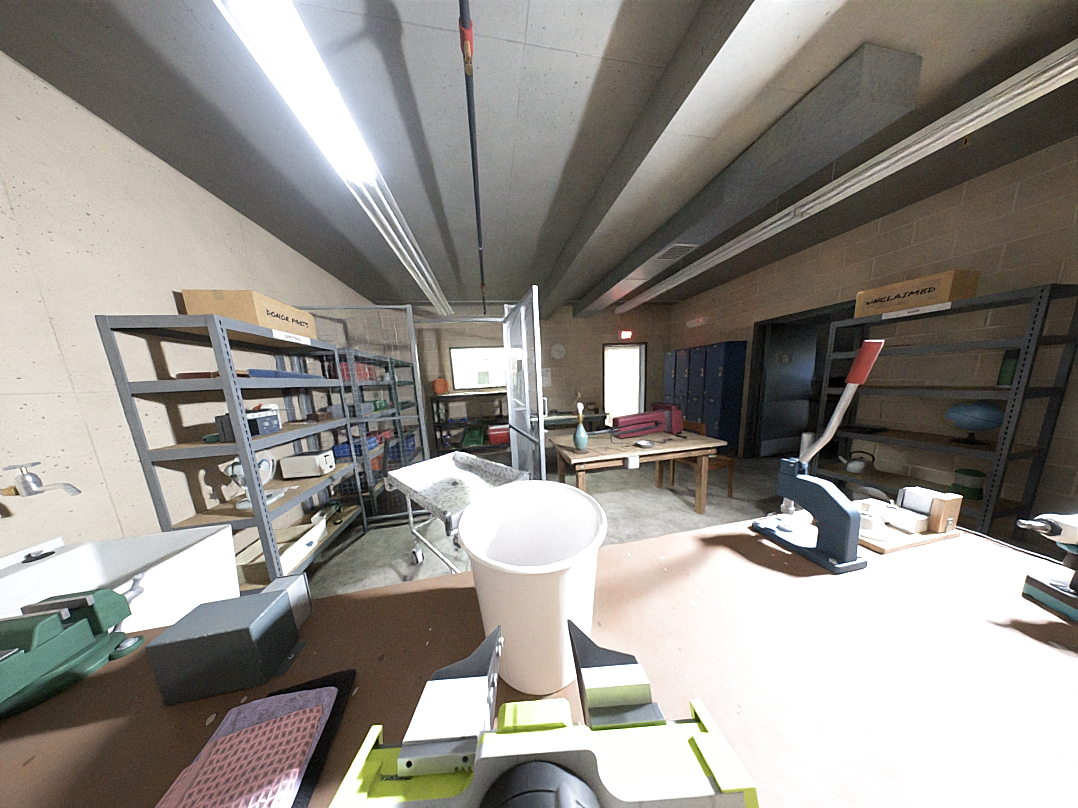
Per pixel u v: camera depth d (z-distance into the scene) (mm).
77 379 987
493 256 2512
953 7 904
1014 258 1667
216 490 1445
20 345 872
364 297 3437
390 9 834
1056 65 913
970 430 1867
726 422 3547
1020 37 1001
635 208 1561
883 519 699
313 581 1702
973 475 1742
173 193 1350
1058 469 1585
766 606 492
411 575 1707
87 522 985
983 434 1819
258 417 1362
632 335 4624
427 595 563
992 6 907
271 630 423
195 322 1107
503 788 92
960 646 406
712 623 465
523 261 2652
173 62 935
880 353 1999
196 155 1297
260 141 1244
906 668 381
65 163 999
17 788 311
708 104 974
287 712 335
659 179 1338
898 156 1252
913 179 1760
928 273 1991
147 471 1153
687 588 543
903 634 429
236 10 669
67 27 834
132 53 905
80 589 886
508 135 1284
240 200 1612
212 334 1122
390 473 1737
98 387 1039
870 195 1905
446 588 579
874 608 476
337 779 304
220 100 1063
